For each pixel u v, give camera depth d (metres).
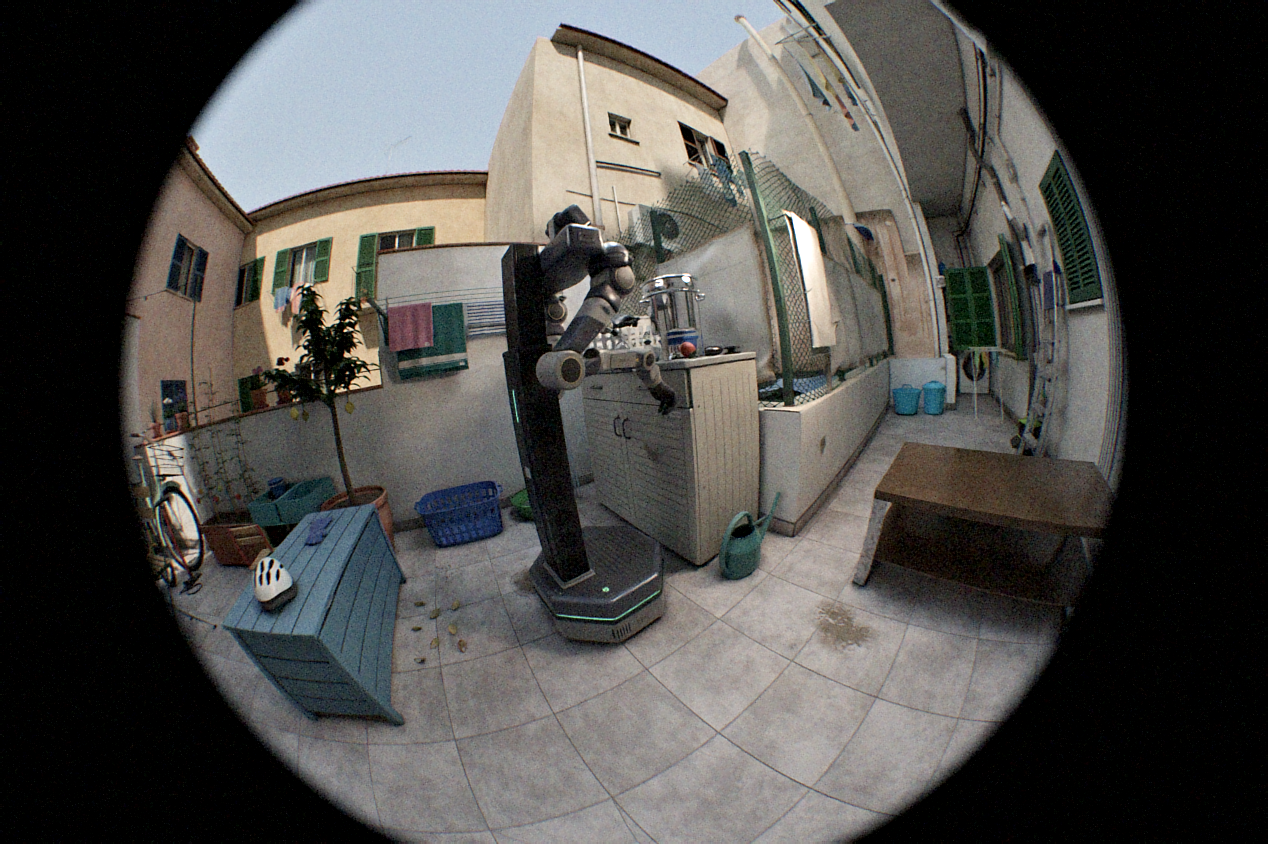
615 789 0.224
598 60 3.265
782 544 1.178
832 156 3.464
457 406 1.817
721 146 5.029
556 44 2.767
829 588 0.797
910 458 0.822
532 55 2.779
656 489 1.316
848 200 3.336
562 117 3.056
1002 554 0.276
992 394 1.882
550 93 2.898
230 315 2.408
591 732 0.420
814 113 3.291
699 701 0.499
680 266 1.729
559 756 0.327
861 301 2.059
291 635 0.182
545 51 2.696
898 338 3.401
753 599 0.886
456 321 1.701
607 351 0.751
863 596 0.675
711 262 1.477
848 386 1.631
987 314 1.716
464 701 0.466
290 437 1.090
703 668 0.624
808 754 0.202
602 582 0.848
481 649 0.718
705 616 0.860
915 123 0.951
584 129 3.261
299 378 0.875
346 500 1.217
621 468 1.572
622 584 0.829
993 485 0.386
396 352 1.571
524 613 0.944
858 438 1.853
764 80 3.725
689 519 1.144
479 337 1.889
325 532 0.659
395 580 0.917
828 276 1.655
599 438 1.745
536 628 0.862
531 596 1.056
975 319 1.918
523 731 0.400
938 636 0.304
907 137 1.202
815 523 1.257
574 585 0.839
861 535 1.020
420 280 1.629
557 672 0.652
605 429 1.664
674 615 0.895
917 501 0.573
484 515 1.833
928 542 0.607
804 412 1.171
